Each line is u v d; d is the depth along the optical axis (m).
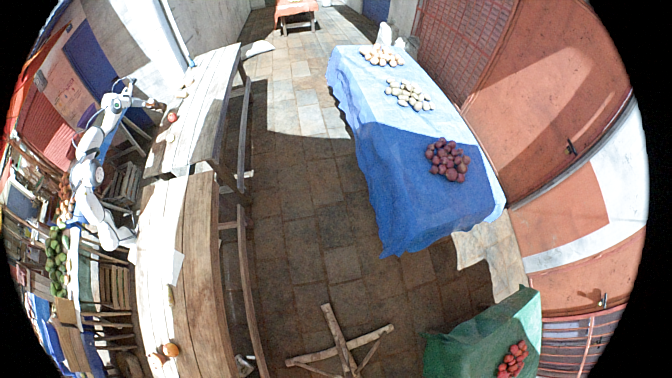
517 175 1.376
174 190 0.856
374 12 3.326
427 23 2.068
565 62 0.436
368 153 1.335
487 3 0.931
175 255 0.711
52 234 0.492
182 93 1.121
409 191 0.928
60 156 1.443
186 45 1.402
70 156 0.724
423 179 0.956
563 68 0.488
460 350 0.608
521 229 1.312
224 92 1.139
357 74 1.359
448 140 1.073
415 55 1.997
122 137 2.024
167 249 0.719
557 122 0.762
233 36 2.991
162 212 0.802
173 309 0.600
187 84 1.214
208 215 0.799
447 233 0.936
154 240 0.734
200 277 0.677
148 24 0.939
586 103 0.383
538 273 1.023
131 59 1.160
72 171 0.324
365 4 3.531
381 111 1.171
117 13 0.579
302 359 1.029
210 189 0.855
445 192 0.921
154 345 0.495
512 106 1.243
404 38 1.898
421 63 2.505
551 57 0.561
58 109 0.787
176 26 1.134
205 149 0.925
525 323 0.548
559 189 0.829
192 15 1.369
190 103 1.120
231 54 1.418
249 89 1.904
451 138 1.081
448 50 1.939
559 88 0.621
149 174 0.872
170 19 1.031
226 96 1.208
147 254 0.701
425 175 0.966
